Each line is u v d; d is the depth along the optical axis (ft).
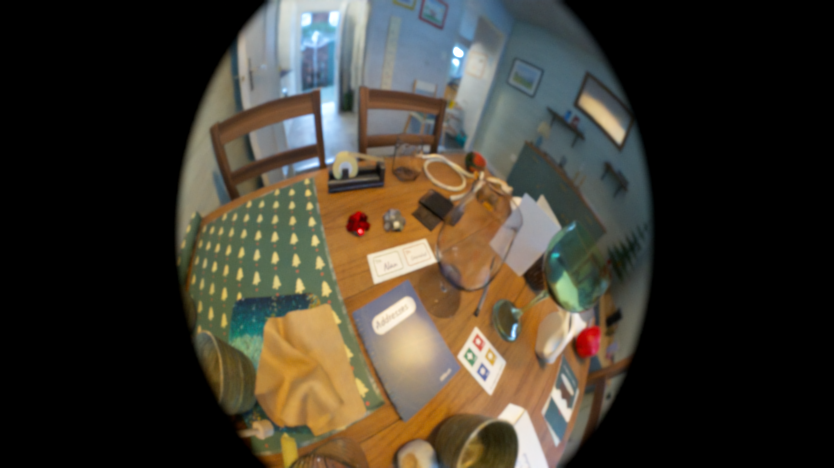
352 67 7.708
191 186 0.484
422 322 0.730
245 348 0.399
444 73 5.415
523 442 0.407
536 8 2.315
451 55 4.882
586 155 3.990
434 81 5.504
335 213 1.033
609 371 0.520
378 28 3.224
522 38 4.371
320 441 0.337
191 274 0.346
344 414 0.421
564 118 4.117
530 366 0.696
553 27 2.612
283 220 0.879
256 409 0.275
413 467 0.300
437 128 2.211
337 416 0.408
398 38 3.728
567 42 2.610
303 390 0.349
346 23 6.136
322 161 1.576
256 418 0.249
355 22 6.286
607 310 2.346
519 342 0.786
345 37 6.732
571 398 0.522
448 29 4.039
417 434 0.456
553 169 4.764
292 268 0.730
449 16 3.637
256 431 0.181
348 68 8.349
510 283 1.046
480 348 0.731
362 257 0.899
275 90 2.381
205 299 0.367
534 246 0.936
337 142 6.635
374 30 3.221
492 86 6.897
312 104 1.194
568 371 0.653
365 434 0.415
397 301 0.764
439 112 2.081
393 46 3.841
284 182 1.081
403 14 3.159
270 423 0.273
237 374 0.226
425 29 3.802
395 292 0.788
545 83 4.542
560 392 0.565
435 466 0.306
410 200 1.298
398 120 6.005
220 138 0.653
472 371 0.658
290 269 0.723
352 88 8.687
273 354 0.426
